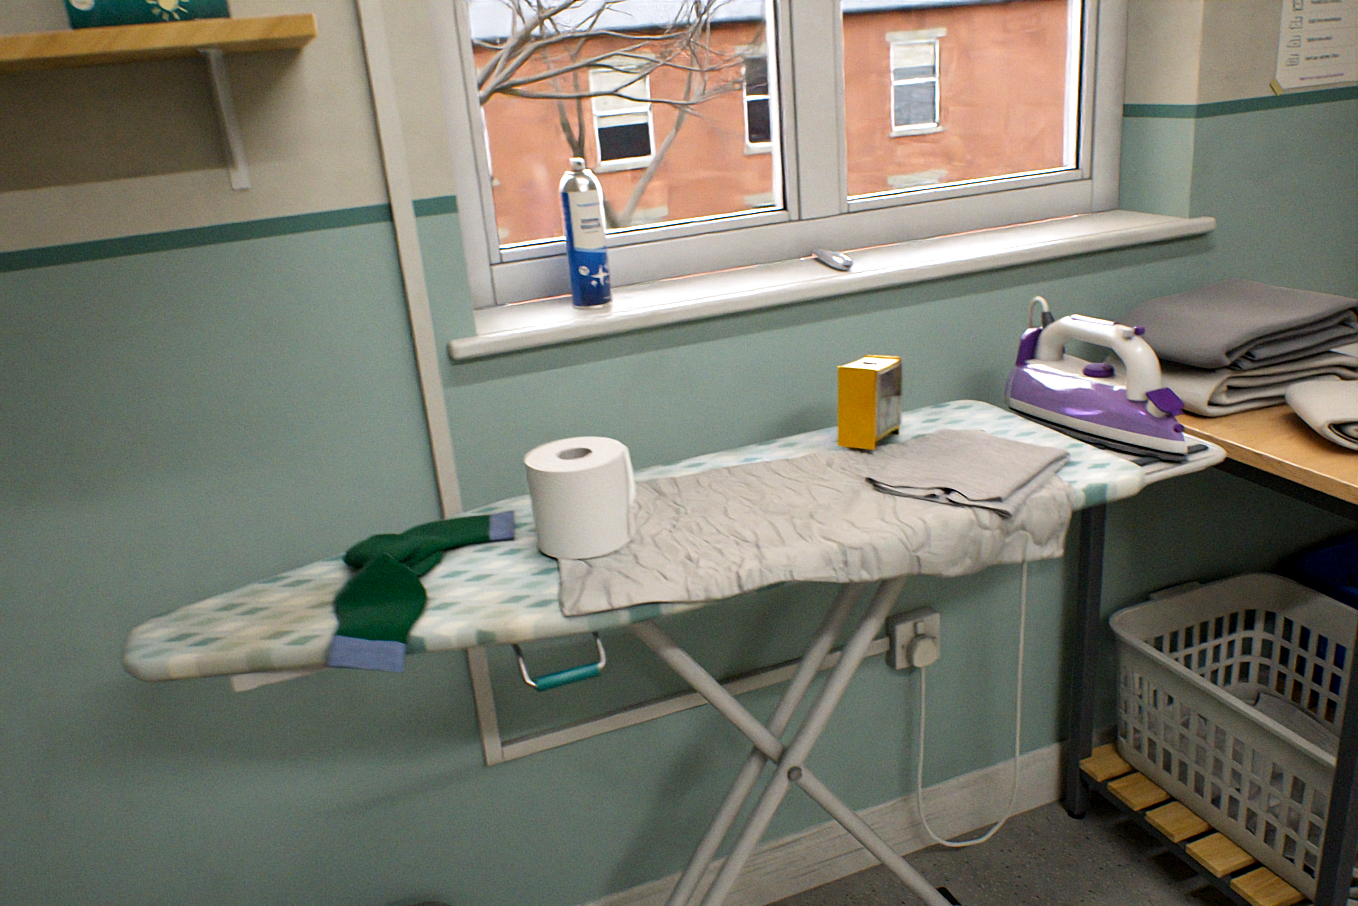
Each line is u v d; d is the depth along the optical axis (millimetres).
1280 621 2001
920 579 1809
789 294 1538
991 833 1894
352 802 1555
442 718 1567
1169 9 1737
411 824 1600
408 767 1571
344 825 1561
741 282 1596
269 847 1529
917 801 1886
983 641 1901
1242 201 1819
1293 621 1974
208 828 1488
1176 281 1818
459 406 1440
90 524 1318
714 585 1084
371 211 1328
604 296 1508
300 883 1564
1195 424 1528
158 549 1355
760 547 1155
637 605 1066
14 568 1301
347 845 1573
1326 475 1326
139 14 1063
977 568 1191
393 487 1440
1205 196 1787
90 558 1329
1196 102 1724
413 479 1447
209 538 1374
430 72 1305
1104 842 1950
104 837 1439
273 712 1473
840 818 1472
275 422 1361
